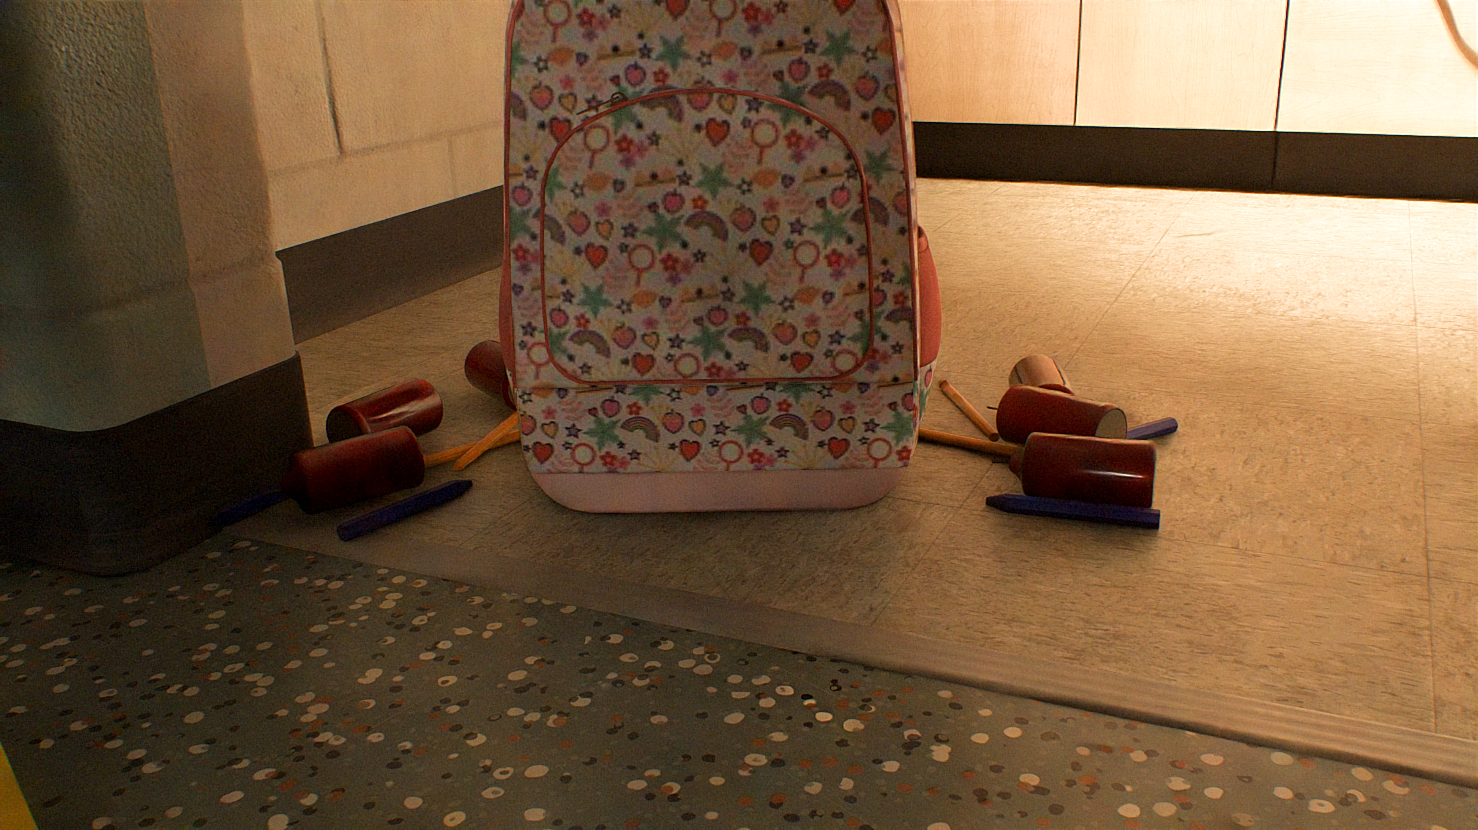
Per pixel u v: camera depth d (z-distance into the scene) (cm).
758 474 94.0
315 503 95.2
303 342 141.4
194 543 92.5
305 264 141.1
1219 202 197.9
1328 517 90.9
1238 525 90.2
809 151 82.1
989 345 132.0
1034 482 93.3
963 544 88.8
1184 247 170.4
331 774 66.0
